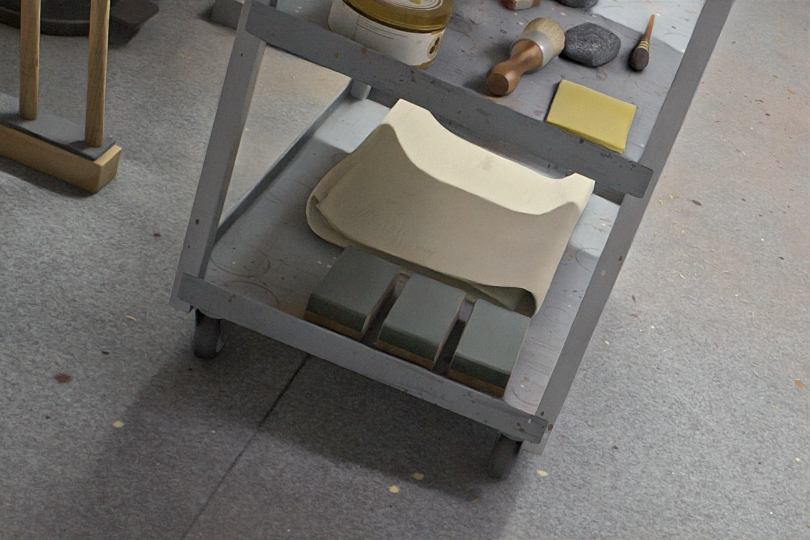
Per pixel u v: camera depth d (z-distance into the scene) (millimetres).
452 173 2193
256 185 1946
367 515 1767
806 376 2385
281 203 1988
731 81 3211
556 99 1724
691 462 2090
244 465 1755
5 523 1557
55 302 1852
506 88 1669
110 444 1700
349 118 2230
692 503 2019
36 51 1993
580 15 1955
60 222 1978
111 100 2251
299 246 1927
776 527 2047
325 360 1962
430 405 1971
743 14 3558
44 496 1605
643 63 1870
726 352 2350
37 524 1572
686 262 2525
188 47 2459
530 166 2325
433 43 1654
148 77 2340
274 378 1896
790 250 2703
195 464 1726
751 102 3163
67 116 2174
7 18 2293
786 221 2788
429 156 2197
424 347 1807
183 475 1706
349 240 1968
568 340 1734
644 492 1998
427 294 1877
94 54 1977
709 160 2867
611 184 1635
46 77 2233
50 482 1623
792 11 3705
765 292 2547
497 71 1664
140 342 1854
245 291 1812
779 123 3132
